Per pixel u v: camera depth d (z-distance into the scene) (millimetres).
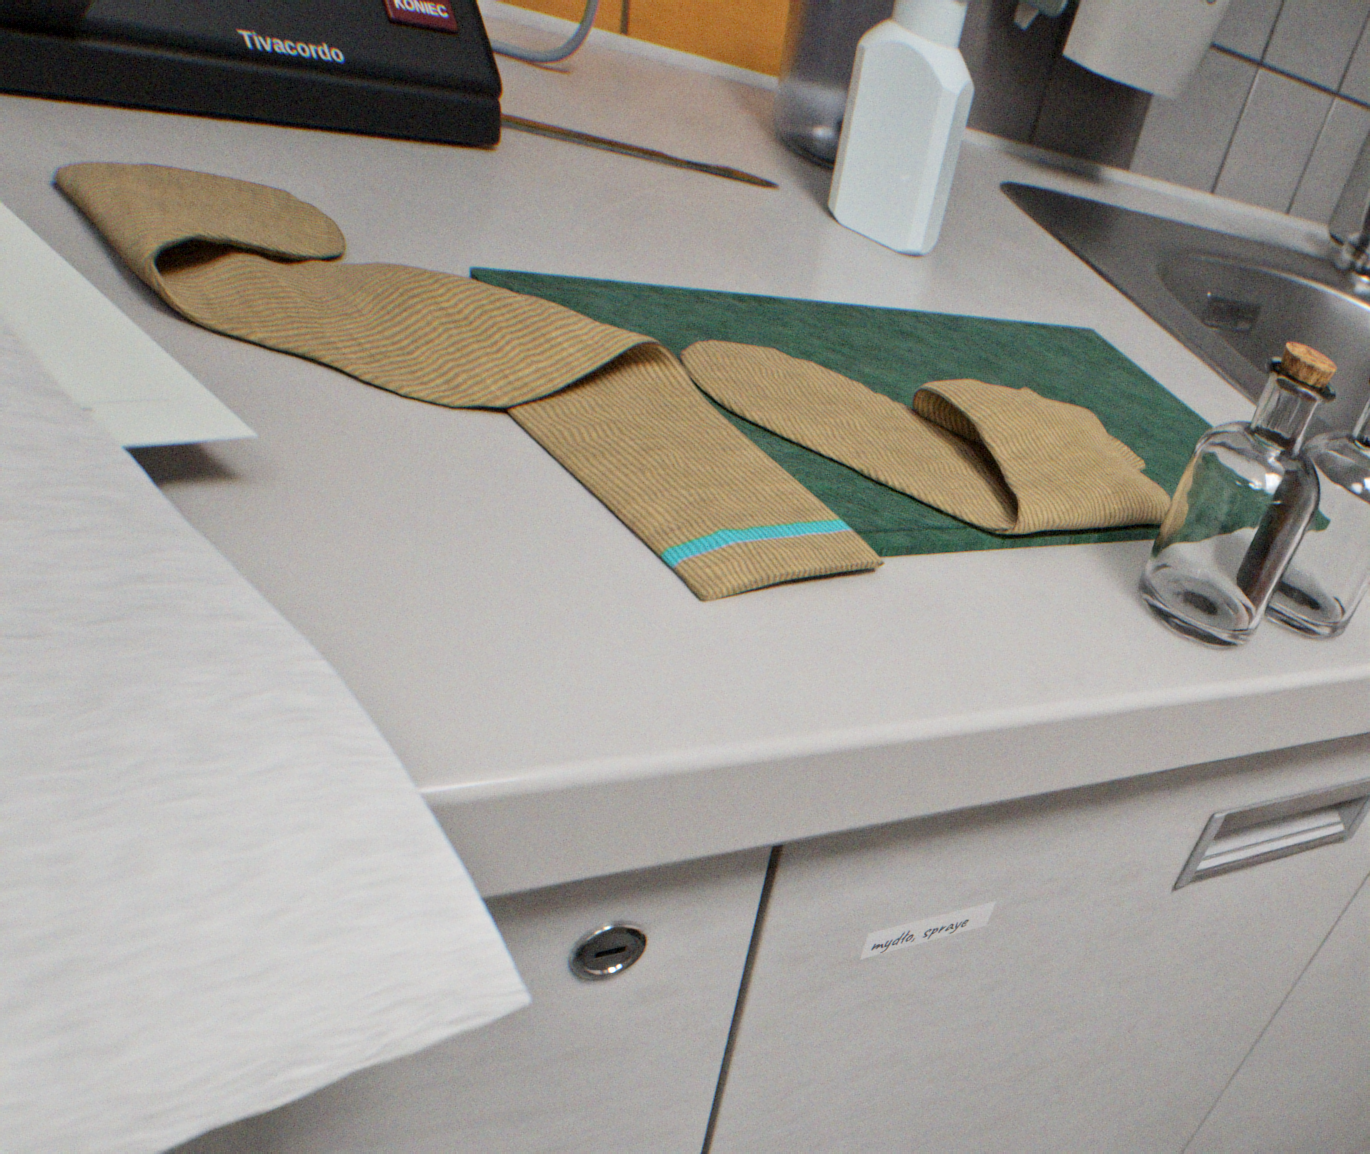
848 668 360
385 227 438
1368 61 1021
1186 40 795
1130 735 425
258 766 230
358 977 229
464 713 288
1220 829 563
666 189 569
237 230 375
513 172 515
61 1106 196
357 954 230
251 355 354
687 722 316
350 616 295
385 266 387
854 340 521
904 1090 560
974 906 481
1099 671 416
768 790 333
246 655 243
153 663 232
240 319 357
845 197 620
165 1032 207
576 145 564
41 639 226
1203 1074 817
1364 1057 1064
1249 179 1033
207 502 304
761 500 393
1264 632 487
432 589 314
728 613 356
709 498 381
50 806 207
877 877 428
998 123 863
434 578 317
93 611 236
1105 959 592
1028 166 870
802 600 376
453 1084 370
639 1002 396
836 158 615
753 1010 439
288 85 452
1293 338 991
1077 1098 704
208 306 356
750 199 603
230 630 248
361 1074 343
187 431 292
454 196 478
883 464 443
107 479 265
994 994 547
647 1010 402
